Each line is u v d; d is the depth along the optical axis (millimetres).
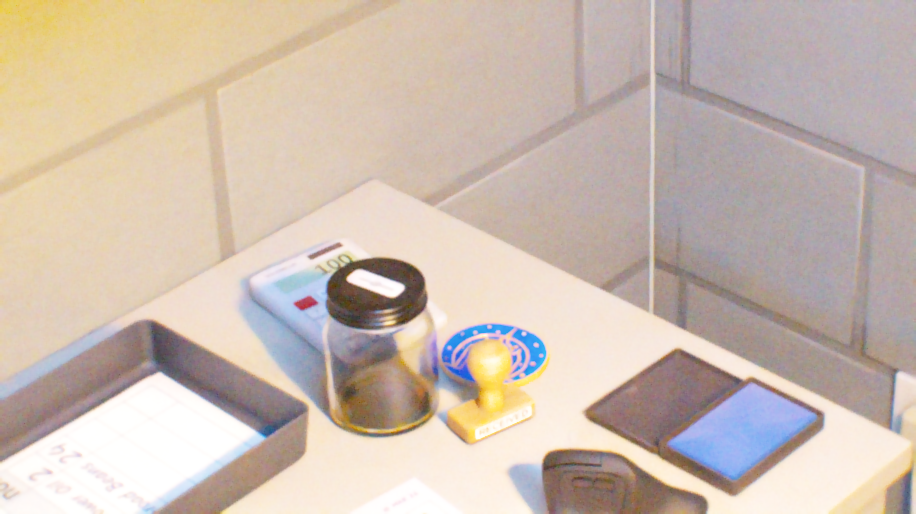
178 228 1857
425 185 2073
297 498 1633
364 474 1653
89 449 1680
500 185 2154
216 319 1829
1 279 1737
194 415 1710
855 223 2156
